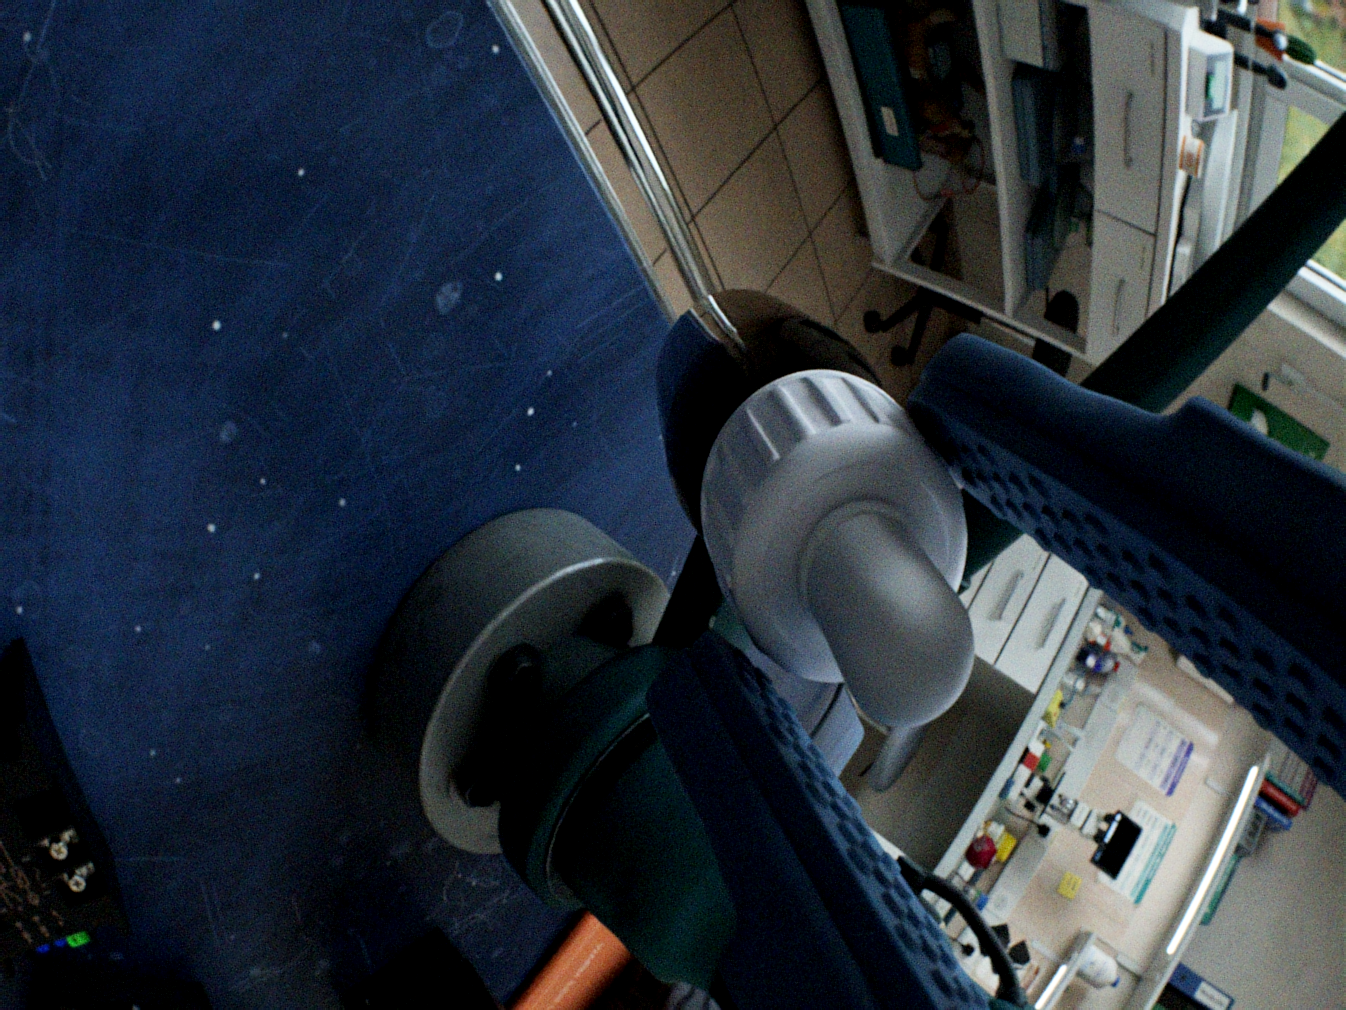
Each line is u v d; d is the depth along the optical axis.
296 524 0.237
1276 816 1.562
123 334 0.162
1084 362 2.053
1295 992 1.346
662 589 0.334
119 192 0.143
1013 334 1.852
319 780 0.288
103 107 0.127
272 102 0.168
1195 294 0.178
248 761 0.255
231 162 0.167
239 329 0.193
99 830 0.201
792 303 1.720
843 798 0.070
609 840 0.241
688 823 0.234
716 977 0.227
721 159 1.351
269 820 0.273
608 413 0.332
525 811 0.250
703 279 0.402
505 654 0.273
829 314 1.858
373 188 0.207
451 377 0.263
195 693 0.226
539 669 0.280
